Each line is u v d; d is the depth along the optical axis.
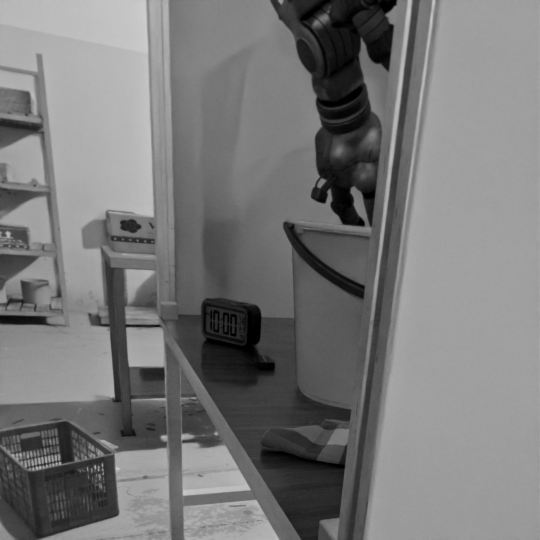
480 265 0.307
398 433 0.334
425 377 0.325
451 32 0.252
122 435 2.496
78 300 5.006
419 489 0.359
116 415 2.732
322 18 0.786
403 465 0.346
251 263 1.425
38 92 4.304
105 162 4.658
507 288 0.319
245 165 1.326
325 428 0.671
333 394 0.827
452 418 0.344
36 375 3.194
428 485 0.360
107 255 2.269
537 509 0.408
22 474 1.668
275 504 0.550
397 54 0.281
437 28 0.250
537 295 0.329
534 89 0.277
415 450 0.344
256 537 1.832
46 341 3.932
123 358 2.370
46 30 4.174
